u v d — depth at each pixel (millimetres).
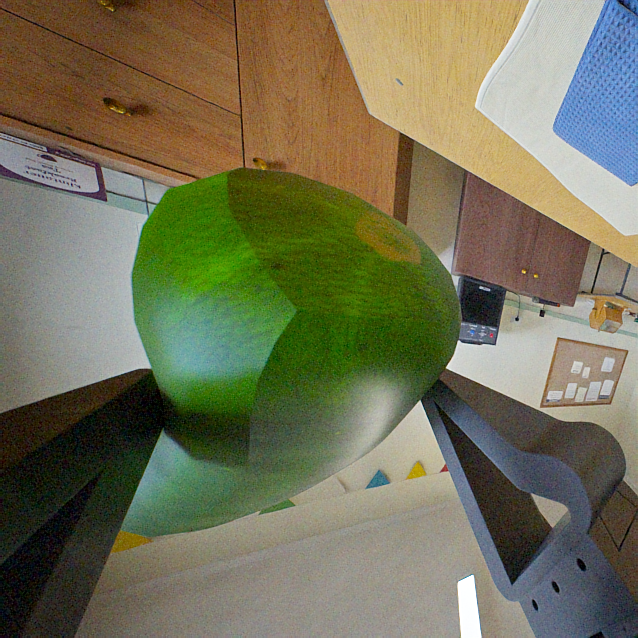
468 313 1360
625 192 351
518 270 1332
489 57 207
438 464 1953
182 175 665
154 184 885
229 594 1271
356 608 1341
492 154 344
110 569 1141
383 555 1623
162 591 1223
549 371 2269
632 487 3033
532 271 1382
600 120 231
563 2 157
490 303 1407
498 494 64
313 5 697
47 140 580
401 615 1359
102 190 748
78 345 907
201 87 644
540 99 233
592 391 2753
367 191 886
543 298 1542
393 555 1638
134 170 700
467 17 181
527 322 1978
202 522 59
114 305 921
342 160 827
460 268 1164
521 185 411
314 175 803
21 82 528
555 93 223
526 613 50
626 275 1733
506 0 165
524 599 51
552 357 2244
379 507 1793
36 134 548
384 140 867
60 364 899
